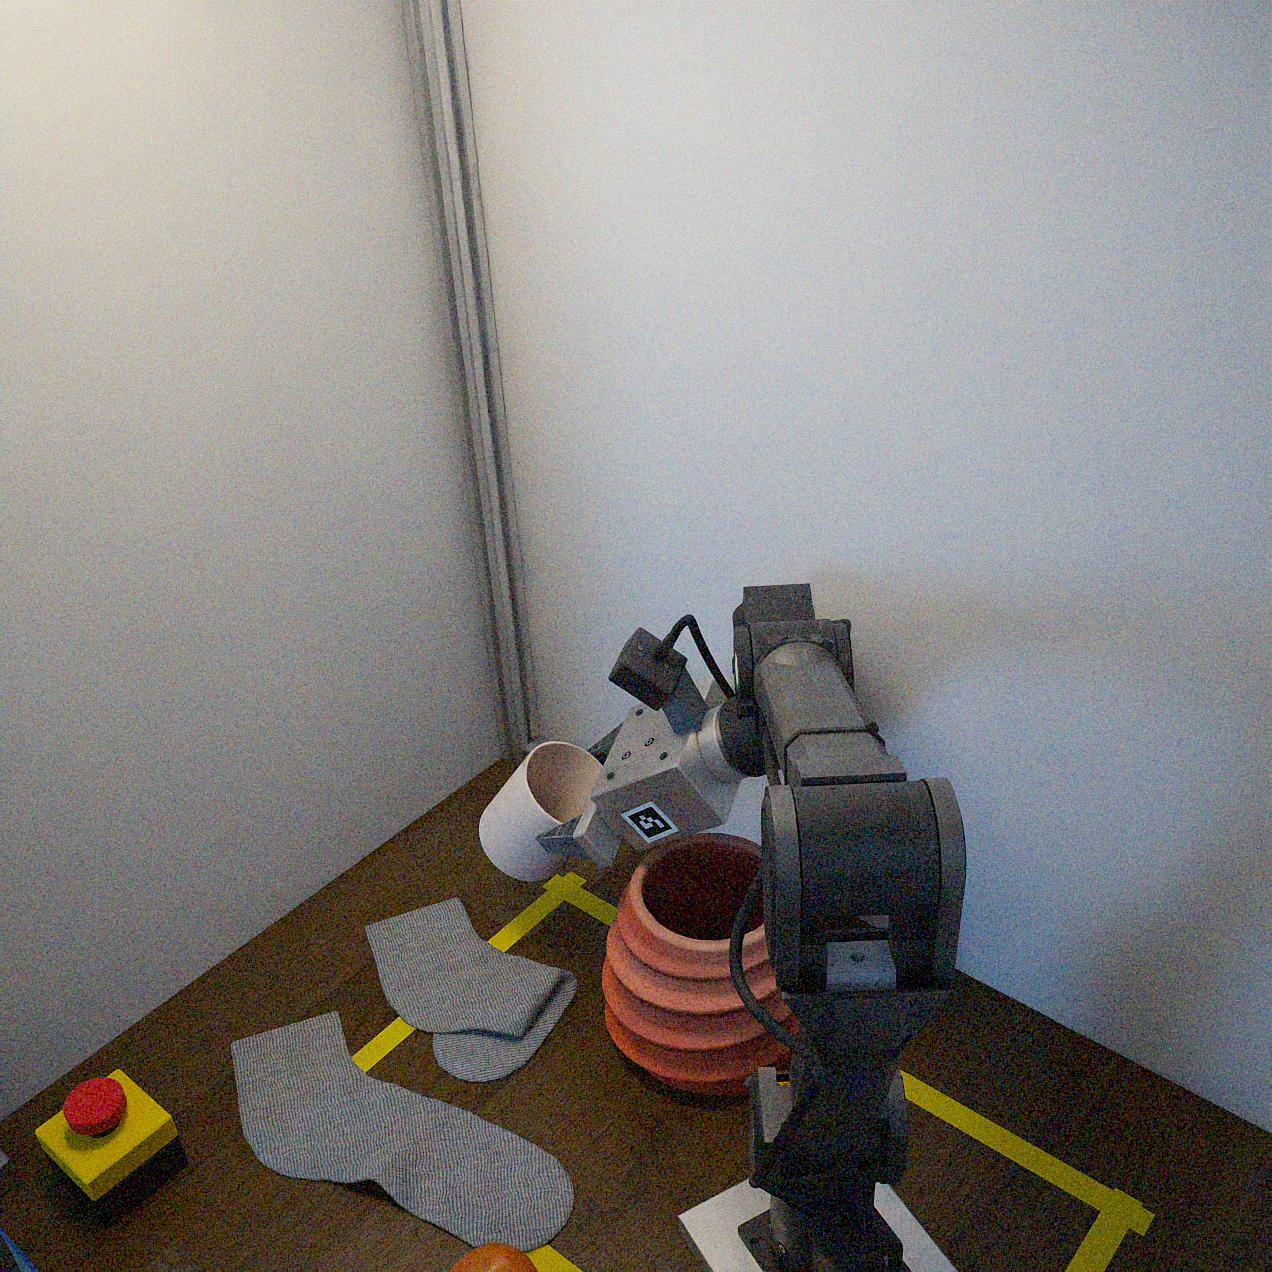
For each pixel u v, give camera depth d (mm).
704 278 943
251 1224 947
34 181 814
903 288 843
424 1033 1077
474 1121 1002
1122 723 886
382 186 1011
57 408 873
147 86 847
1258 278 704
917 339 854
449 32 977
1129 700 874
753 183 880
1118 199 732
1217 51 667
